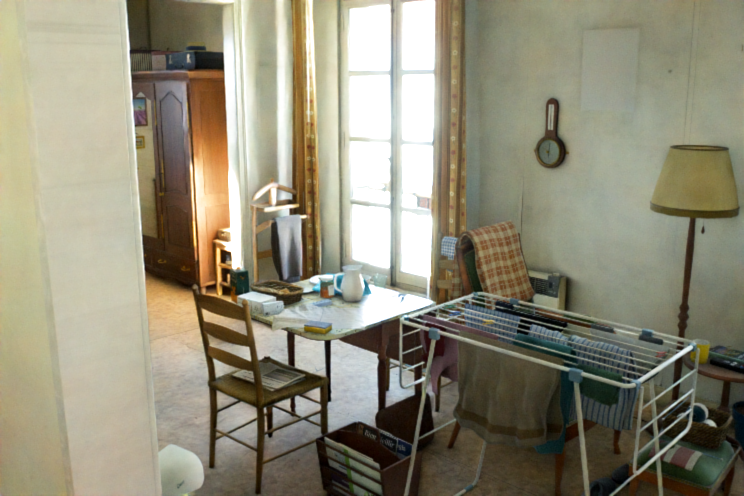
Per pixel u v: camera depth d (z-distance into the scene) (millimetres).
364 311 3520
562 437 2566
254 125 5648
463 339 2588
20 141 927
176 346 5203
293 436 3859
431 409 3778
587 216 4353
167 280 6985
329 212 5969
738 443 3463
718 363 3311
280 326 3321
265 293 3663
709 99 3751
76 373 971
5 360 1113
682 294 3718
